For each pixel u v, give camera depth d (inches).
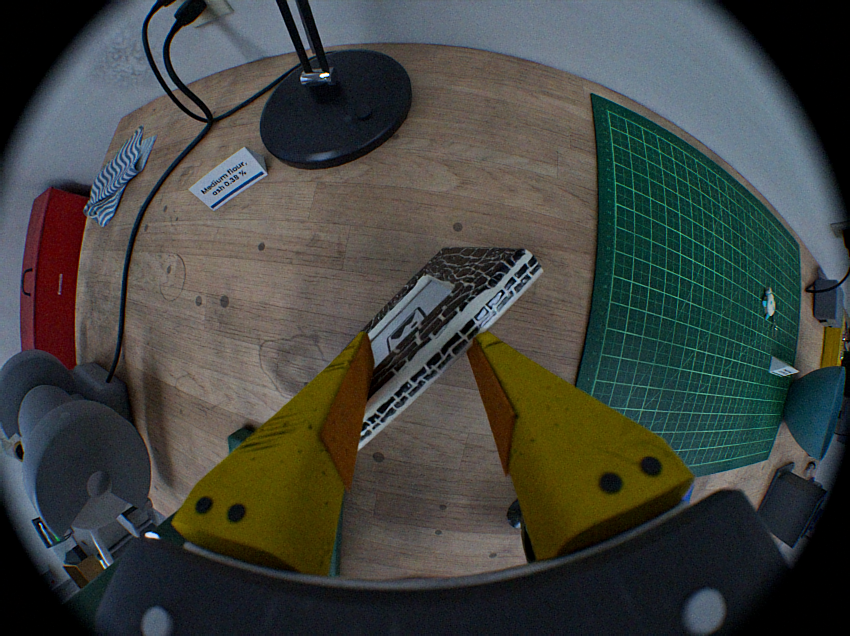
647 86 6.60
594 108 7.91
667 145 7.68
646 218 8.15
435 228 8.96
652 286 8.34
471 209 8.83
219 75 9.00
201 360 9.97
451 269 6.16
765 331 7.67
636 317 8.49
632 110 7.82
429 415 9.41
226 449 10.20
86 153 12.25
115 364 9.85
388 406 4.36
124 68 5.47
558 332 8.91
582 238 8.60
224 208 9.43
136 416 10.74
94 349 10.86
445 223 8.93
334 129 8.17
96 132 9.97
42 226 13.27
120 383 10.12
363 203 9.06
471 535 9.68
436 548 9.83
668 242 8.13
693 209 7.84
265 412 9.87
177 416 10.35
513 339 9.04
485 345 3.82
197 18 4.69
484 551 9.71
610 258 8.43
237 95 9.03
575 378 8.97
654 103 7.33
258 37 7.35
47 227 14.28
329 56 7.95
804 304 6.96
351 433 3.33
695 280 8.10
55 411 4.64
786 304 7.24
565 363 8.96
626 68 6.29
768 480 8.05
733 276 7.80
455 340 4.21
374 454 9.65
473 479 9.48
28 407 4.45
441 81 8.47
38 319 15.27
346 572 10.31
